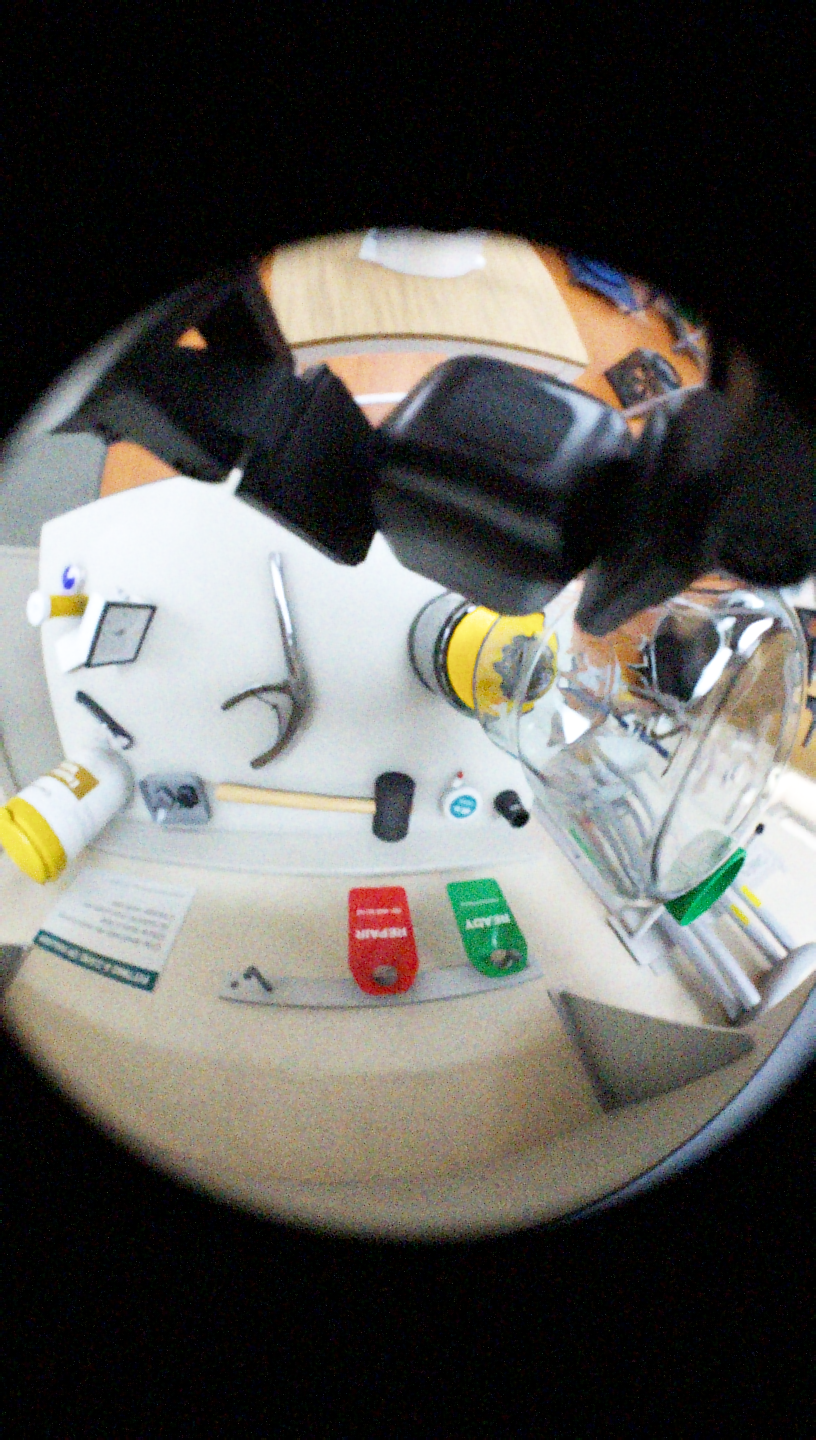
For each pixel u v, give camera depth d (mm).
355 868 365
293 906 311
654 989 203
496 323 163
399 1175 70
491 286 122
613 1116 83
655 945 250
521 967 227
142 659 284
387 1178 67
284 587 284
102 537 210
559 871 396
